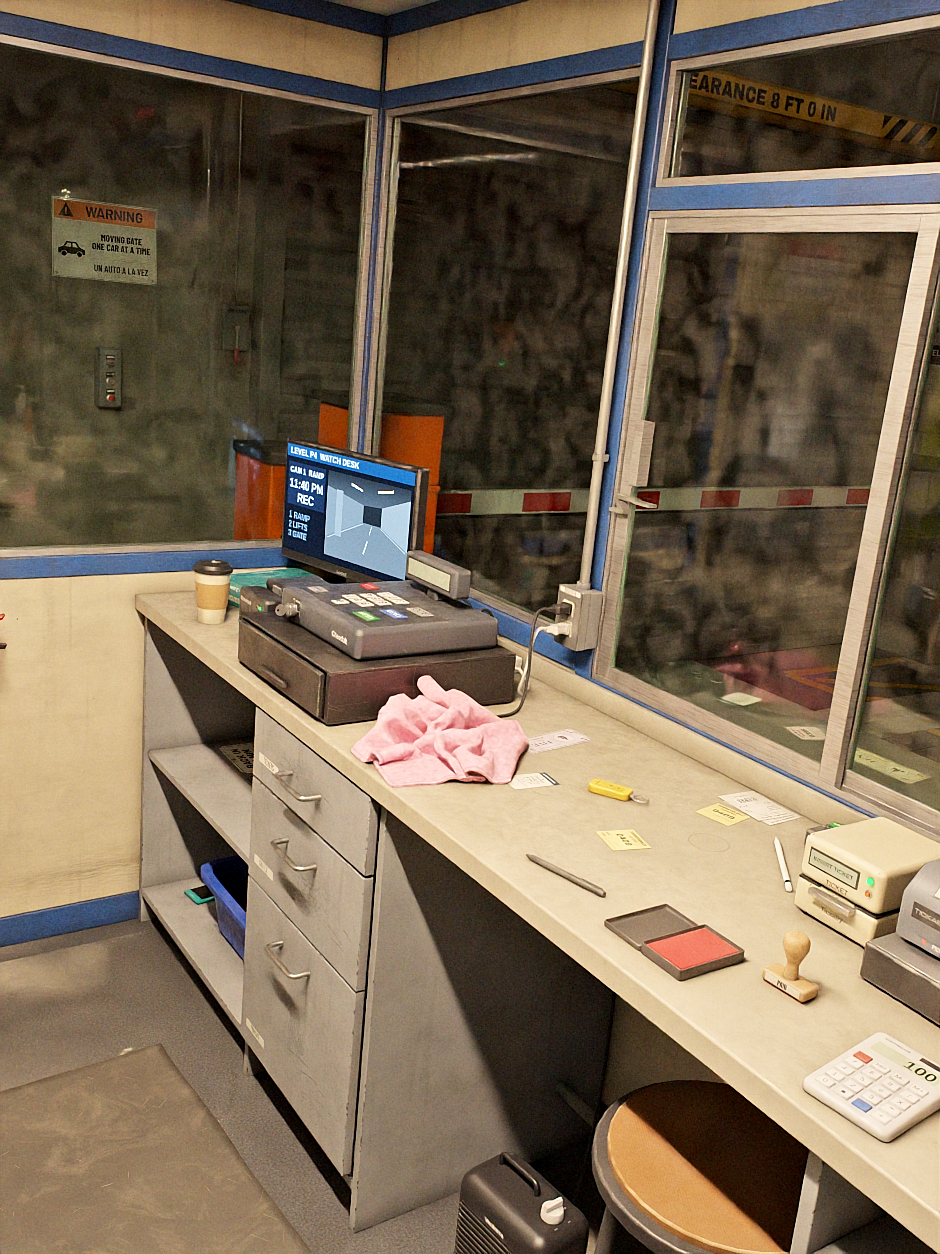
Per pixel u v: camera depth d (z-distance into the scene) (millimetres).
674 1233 1430
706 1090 1685
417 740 2034
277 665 2263
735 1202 1477
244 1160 2327
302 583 2626
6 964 2902
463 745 1977
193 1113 2429
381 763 1962
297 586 2427
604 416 2254
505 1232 1948
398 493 2698
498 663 2306
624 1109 1628
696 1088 1687
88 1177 2242
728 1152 1564
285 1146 2374
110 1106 2434
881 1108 1192
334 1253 2124
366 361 3082
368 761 1980
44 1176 2236
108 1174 2254
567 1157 2416
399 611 2306
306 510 2949
